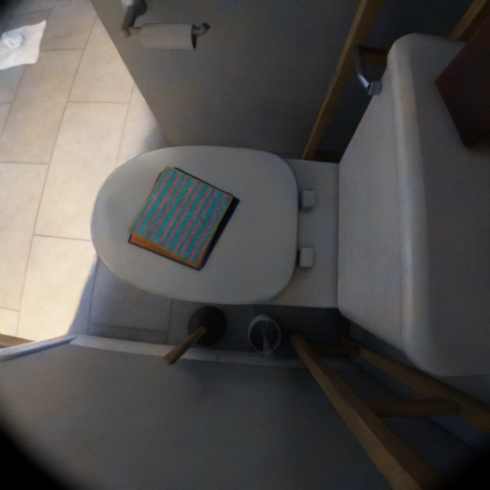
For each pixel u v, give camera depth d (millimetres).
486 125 303
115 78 1267
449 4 487
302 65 704
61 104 1235
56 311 1034
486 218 325
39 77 1270
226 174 688
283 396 649
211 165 693
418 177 336
